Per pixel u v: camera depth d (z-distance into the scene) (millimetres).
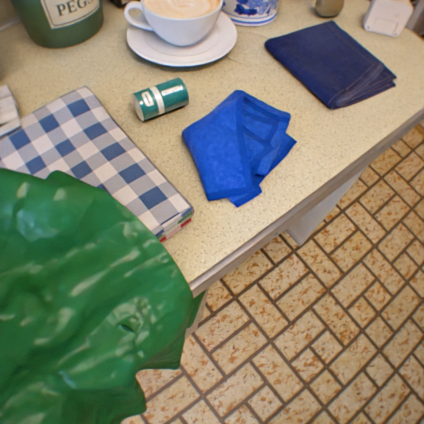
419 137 1638
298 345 1152
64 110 340
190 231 331
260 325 1177
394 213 1418
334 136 398
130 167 326
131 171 324
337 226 1371
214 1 403
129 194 311
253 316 1190
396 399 1076
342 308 1220
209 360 1113
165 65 434
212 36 453
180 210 310
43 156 326
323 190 361
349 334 1177
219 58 447
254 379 1093
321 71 432
